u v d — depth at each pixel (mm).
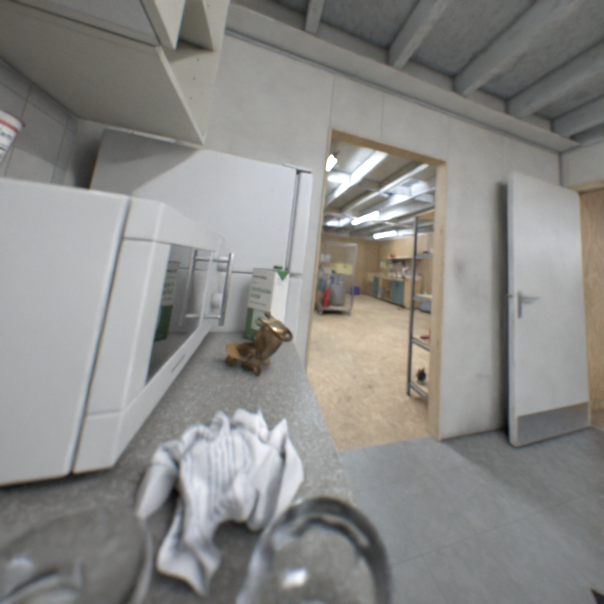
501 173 2014
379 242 10477
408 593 805
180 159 681
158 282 255
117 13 319
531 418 1633
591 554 973
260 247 730
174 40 364
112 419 212
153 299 248
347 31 1512
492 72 1497
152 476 193
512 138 2106
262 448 229
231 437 216
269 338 427
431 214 2192
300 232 775
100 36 357
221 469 200
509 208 1796
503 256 1926
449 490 1206
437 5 1152
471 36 1474
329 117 1528
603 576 902
